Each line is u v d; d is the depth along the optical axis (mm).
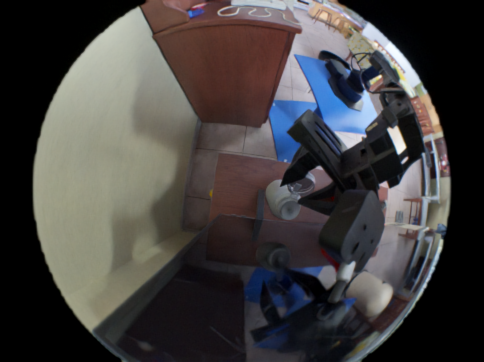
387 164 78
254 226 304
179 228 949
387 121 61
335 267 116
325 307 58
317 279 97
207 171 1040
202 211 1032
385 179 87
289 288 87
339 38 1124
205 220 1030
